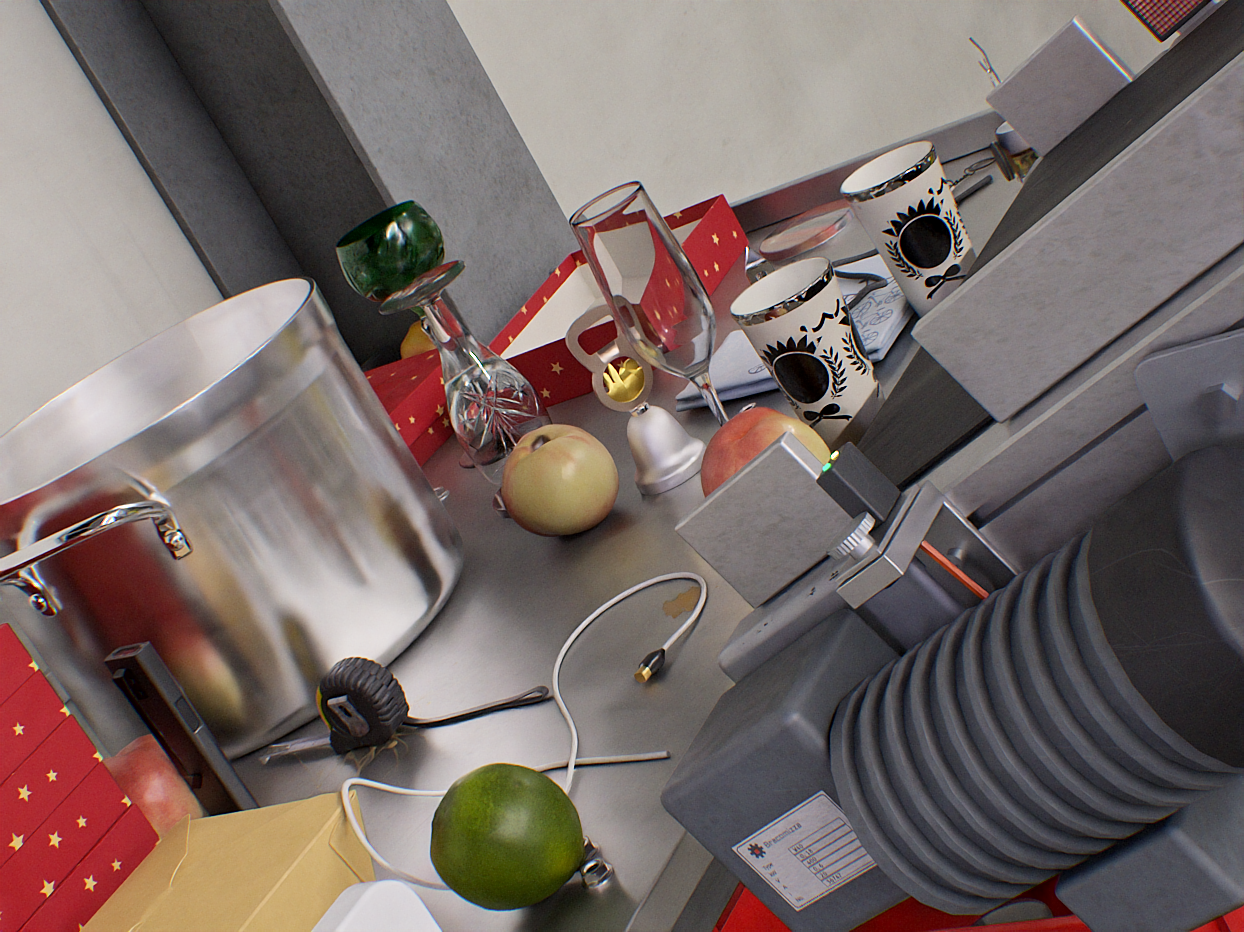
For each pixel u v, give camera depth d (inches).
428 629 57.96
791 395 53.63
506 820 40.20
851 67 127.01
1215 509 30.34
